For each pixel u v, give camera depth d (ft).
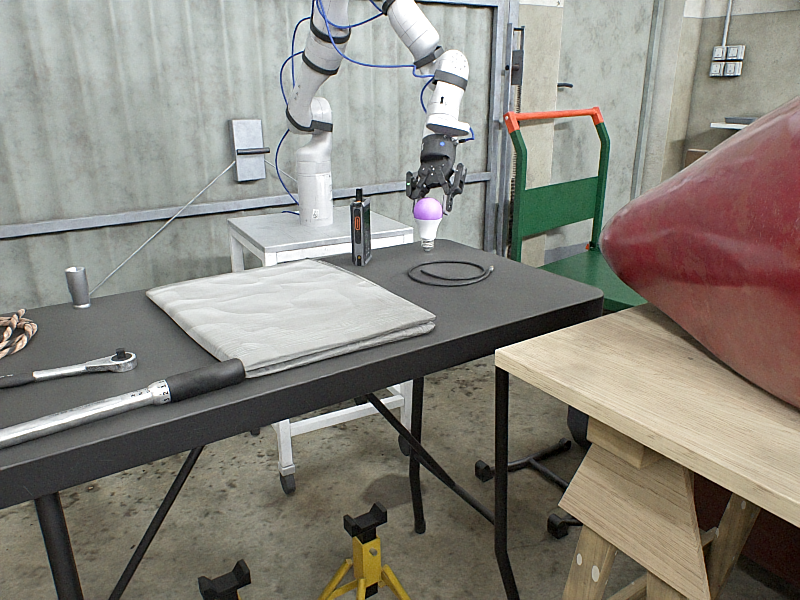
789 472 1.673
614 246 2.613
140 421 2.144
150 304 3.271
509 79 8.459
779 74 9.924
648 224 2.401
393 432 6.554
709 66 10.831
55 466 1.981
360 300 3.083
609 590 4.511
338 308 2.981
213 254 7.064
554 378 2.208
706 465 1.753
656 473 2.187
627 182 11.696
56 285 6.283
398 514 5.317
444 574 4.669
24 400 2.292
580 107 10.434
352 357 2.627
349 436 6.487
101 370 2.487
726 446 1.793
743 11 10.188
